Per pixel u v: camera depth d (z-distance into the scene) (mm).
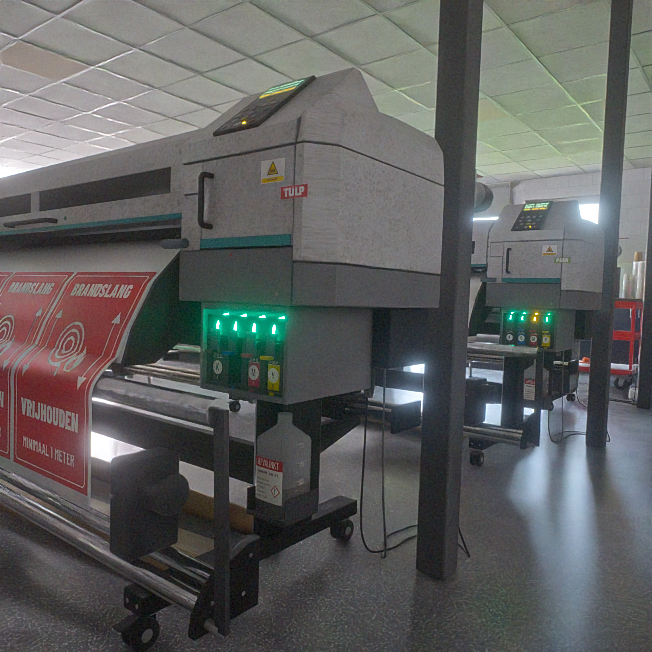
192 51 4287
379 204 1315
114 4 3620
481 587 1682
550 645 1408
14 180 2095
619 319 7169
